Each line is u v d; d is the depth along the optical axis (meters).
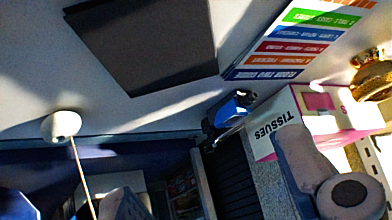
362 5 0.267
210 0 0.226
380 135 0.742
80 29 0.208
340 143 0.503
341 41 0.333
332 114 0.420
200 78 0.319
